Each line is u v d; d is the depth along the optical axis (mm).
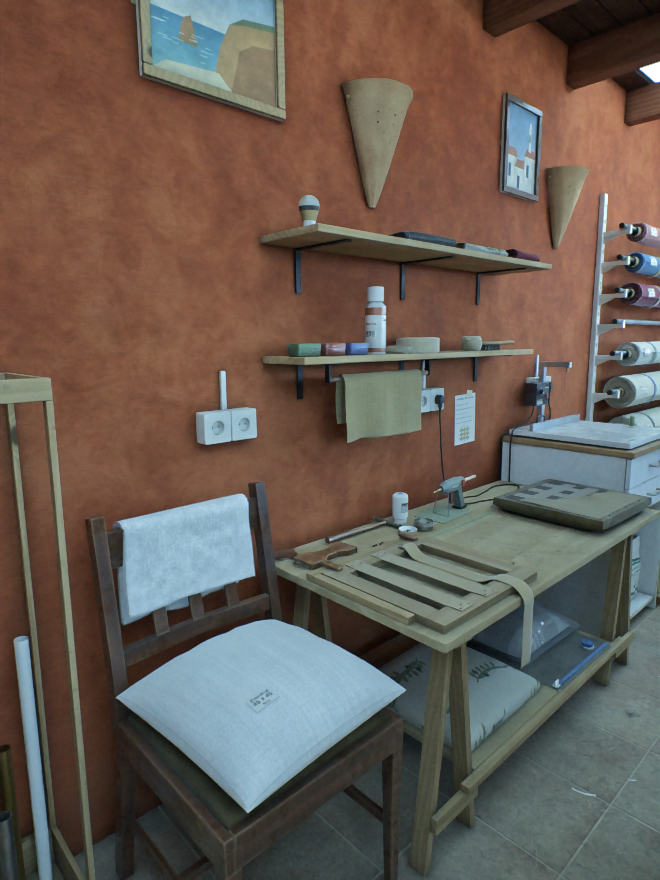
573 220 2880
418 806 1382
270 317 1658
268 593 1540
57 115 1214
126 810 1311
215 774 999
